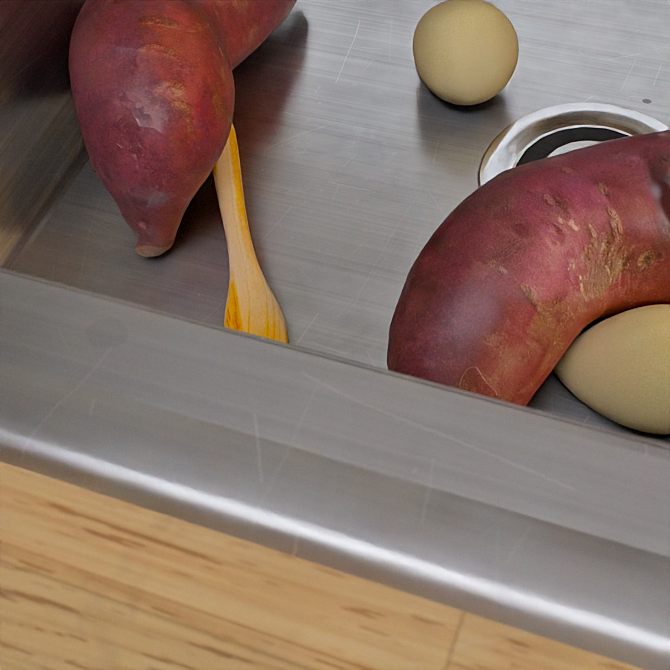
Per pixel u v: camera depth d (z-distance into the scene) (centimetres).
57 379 19.7
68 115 46.5
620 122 45.6
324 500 17.7
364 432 18.5
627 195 34.8
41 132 45.0
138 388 19.5
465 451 18.1
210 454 18.3
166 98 38.9
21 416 19.1
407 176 45.2
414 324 34.8
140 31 39.2
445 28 44.1
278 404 19.0
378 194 44.7
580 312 35.3
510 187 35.3
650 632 16.0
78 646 17.0
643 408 34.5
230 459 18.3
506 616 16.5
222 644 16.8
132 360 19.8
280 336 40.0
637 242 35.0
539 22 49.9
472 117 46.8
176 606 17.3
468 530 17.1
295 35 51.0
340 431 18.6
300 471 18.0
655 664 15.9
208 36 40.9
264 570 17.5
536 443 18.1
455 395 18.8
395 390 18.9
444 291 34.4
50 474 18.8
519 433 18.2
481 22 43.9
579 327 35.8
